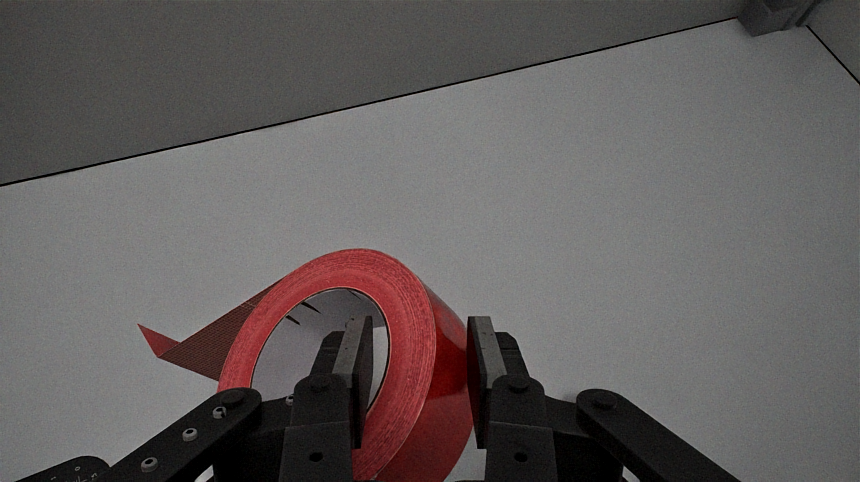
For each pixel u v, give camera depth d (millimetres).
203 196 386
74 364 329
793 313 365
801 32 490
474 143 419
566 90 448
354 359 134
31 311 343
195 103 374
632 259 378
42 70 316
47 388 322
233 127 406
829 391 342
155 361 332
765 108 447
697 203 402
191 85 359
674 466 96
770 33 488
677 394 336
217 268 361
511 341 153
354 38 369
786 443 326
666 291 368
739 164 420
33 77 318
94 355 332
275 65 367
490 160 412
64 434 311
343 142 414
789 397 339
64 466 302
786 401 337
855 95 458
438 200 393
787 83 461
